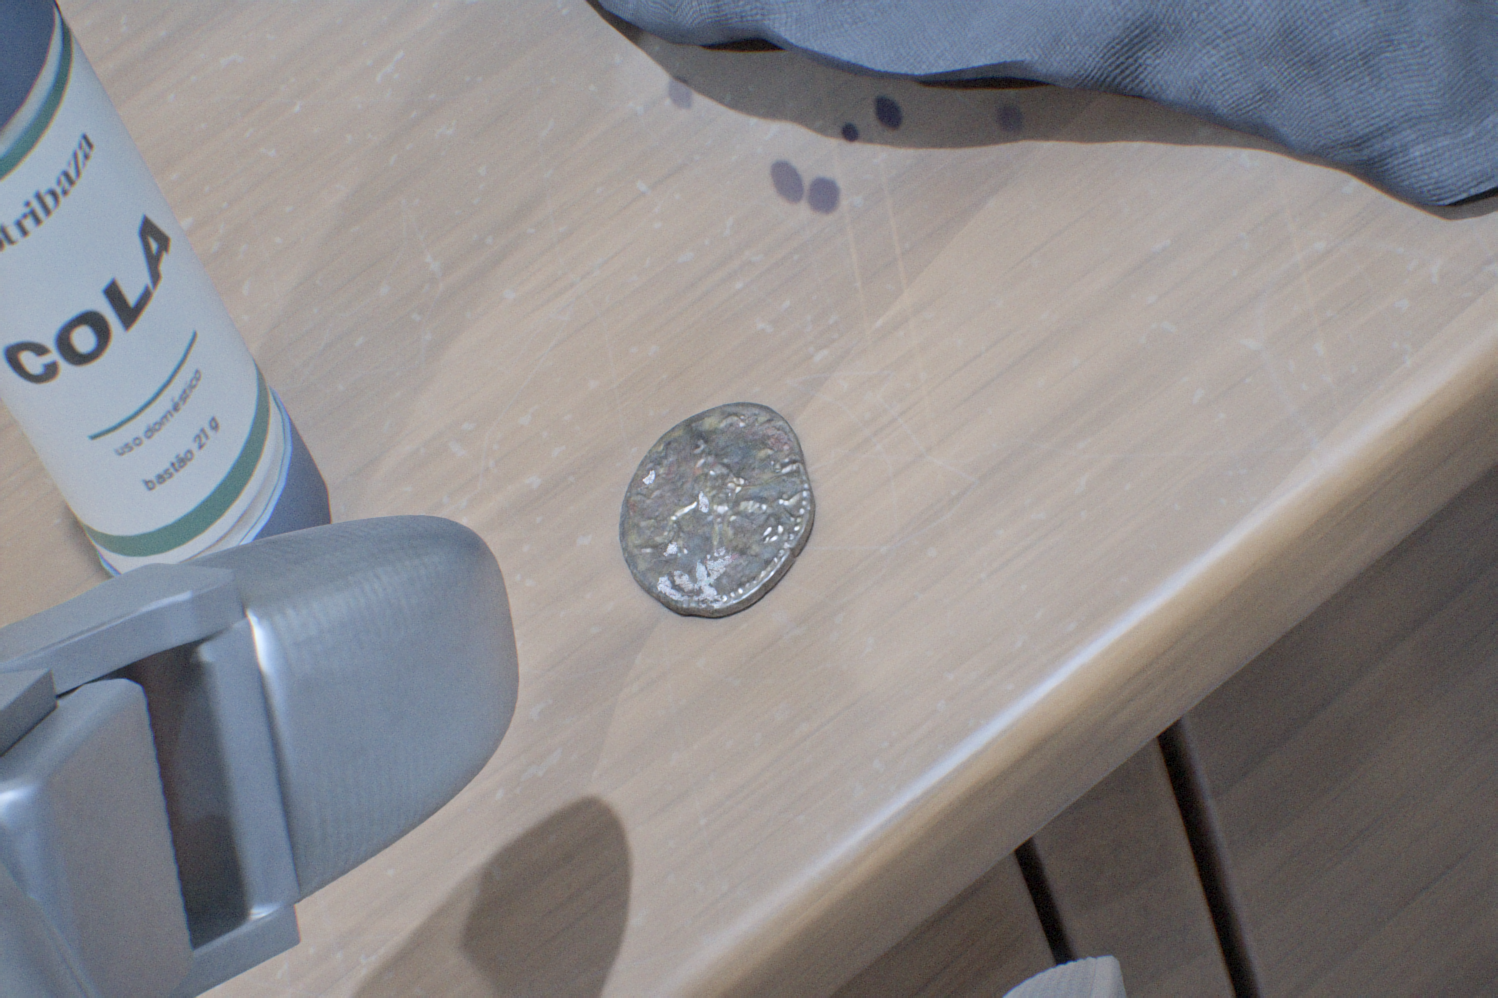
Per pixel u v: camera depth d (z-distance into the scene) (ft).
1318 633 1.221
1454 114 1.082
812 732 1.071
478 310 1.208
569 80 1.250
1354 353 1.076
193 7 1.338
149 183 1.071
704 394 1.154
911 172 1.174
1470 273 1.076
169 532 1.120
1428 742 1.298
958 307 1.137
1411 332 1.073
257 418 1.131
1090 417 1.097
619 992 1.046
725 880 1.054
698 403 1.153
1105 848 1.243
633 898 1.062
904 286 1.149
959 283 1.142
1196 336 1.099
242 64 1.312
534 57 1.262
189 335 1.089
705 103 1.222
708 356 1.162
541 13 1.273
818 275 1.164
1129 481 1.079
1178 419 1.085
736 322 1.166
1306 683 1.235
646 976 1.046
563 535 1.144
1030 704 1.051
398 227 1.241
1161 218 1.128
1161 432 1.085
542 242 1.214
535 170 1.233
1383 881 1.338
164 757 0.890
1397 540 1.088
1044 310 1.125
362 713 0.896
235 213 1.273
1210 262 1.112
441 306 1.214
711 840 1.063
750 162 1.201
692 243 1.190
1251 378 1.084
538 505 1.154
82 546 1.213
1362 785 1.292
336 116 1.281
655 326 1.177
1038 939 1.245
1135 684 1.062
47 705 0.815
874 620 1.085
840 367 1.141
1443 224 1.089
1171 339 1.102
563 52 1.258
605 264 1.199
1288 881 1.304
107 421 1.080
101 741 0.799
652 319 1.179
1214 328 1.098
